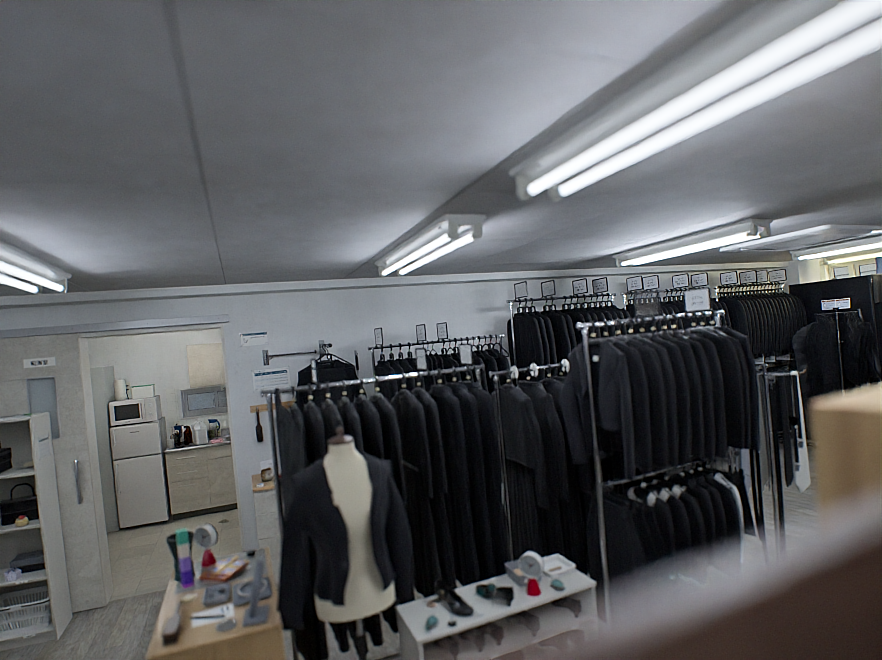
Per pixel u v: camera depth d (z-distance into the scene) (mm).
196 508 5733
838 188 2469
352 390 4346
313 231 2441
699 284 5630
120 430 5445
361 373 4570
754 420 2572
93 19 778
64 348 3684
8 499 3331
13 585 3433
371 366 4607
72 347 3704
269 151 1407
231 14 811
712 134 1578
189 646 1714
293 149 1411
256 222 2165
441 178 1806
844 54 905
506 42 975
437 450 2564
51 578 3283
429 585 2550
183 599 2039
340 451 1994
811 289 6031
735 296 5837
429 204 2147
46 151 1236
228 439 6284
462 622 2159
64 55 860
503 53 1015
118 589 3990
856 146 1797
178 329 4023
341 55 968
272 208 1977
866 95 1339
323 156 1487
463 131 1400
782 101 1352
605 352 2405
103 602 3694
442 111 1261
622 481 2529
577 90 1207
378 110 1222
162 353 6165
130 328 3847
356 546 1955
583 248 3809
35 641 3218
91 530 3692
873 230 3923
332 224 2338
